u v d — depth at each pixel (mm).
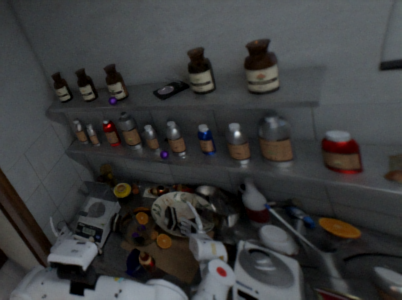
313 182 1068
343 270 1196
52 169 1892
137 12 1247
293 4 964
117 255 1572
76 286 857
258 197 1310
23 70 1722
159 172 1789
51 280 912
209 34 1137
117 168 2016
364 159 1075
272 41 1043
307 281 1221
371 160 1069
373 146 1106
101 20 1370
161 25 1222
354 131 1107
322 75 985
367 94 1030
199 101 1130
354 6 924
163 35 1243
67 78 1748
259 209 1324
